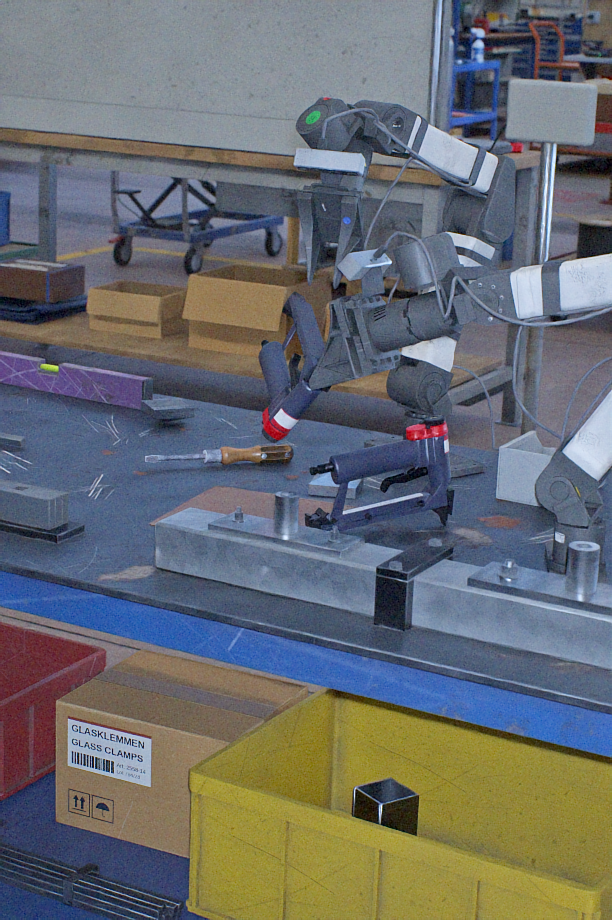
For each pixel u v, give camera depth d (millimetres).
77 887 2591
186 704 2806
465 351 7383
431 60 5335
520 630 2043
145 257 9277
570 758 2665
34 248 7684
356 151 2558
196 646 2195
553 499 2256
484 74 17181
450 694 2040
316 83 5551
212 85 5726
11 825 2837
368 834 2396
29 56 6037
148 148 5882
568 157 14674
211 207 9512
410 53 5383
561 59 13896
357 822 2403
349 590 2140
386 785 2719
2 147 6186
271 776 2721
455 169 2681
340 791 2889
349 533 2439
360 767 2860
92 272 8805
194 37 5722
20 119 6107
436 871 2362
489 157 2709
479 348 7450
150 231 8848
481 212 2721
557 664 2016
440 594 2083
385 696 2082
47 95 6035
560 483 2250
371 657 2045
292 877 2486
